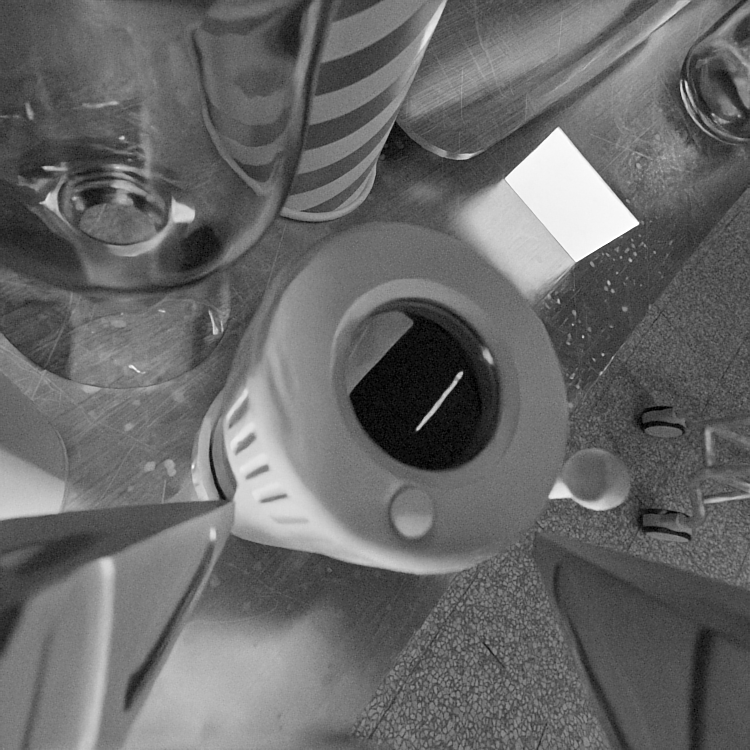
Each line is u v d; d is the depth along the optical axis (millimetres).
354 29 145
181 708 151
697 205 350
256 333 73
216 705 155
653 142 349
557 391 93
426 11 147
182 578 80
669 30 389
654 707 63
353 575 182
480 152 255
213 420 148
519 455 85
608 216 254
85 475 157
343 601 178
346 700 170
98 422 162
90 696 58
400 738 982
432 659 1048
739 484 1183
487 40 303
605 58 320
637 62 365
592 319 275
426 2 145
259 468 77
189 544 79
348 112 169
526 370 91
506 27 314
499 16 313
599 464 99
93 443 160
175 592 78
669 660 60
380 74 159
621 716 71
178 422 172
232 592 164
